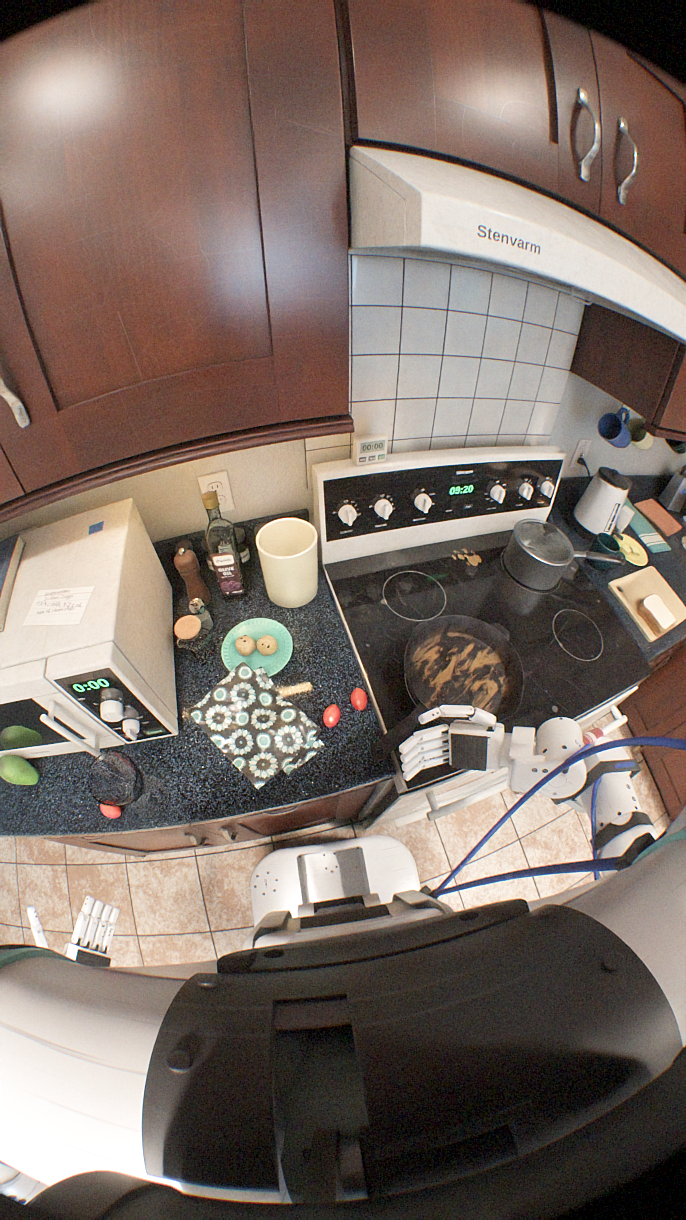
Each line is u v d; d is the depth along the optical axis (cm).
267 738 66.6
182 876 123.9
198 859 128.6
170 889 120.1
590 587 87.6
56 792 61.4
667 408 49.1
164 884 121.3
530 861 117.7
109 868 123.6
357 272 50.5
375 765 64.8
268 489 87.7
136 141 12.4
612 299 21.4
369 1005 5.4
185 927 110.4
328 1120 5.8
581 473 105.2
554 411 82.7
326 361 38.2
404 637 81.3
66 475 40.0
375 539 93.4
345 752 66.7
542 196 19.6
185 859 128.4
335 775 64.1
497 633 75.3
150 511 83.2
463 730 51.1
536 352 67.6
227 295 30.1
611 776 37.2
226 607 88.9
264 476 84.5
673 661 108.5
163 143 13.6
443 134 14.6
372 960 7.8
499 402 78.9
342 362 38.6
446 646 78.7
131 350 31.9
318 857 111.3
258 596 90.5
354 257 47.9
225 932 110.0
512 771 44.0
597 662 73.5
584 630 79.2
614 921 5.5
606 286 20.3
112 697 52.3
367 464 78.8
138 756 67.0
